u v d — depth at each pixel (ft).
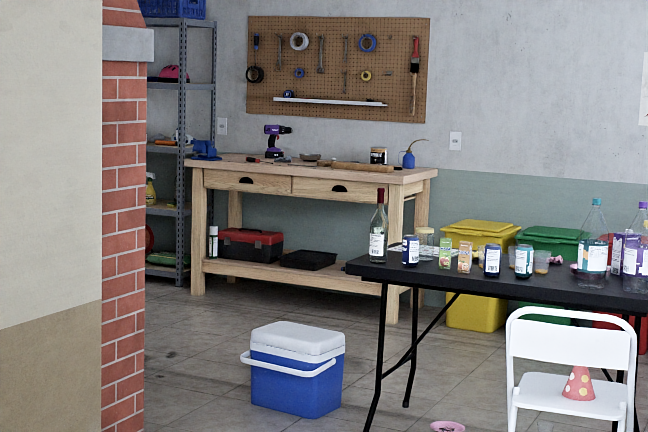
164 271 22.409
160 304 20.636
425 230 13.250
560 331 10.147
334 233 22.109
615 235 12.809
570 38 19.468
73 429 8.176
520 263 12.394
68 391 8.071
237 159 21.291
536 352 10.282
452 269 12.849
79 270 8.055
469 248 12.565
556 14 19.526
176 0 21.683
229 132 22.933
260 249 21.152
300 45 21.838
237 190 20.865
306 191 20.138
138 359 10.372
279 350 14.305
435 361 17.249
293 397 14.276
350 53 21.365
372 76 21.215
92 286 8.228
